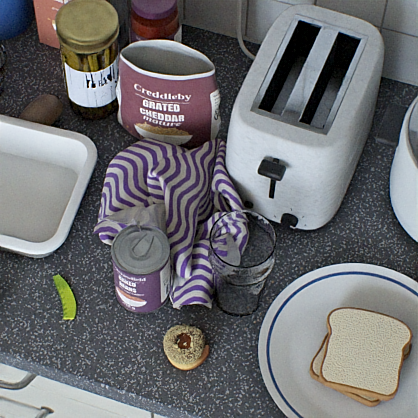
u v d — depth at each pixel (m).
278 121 1.502
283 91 1.613
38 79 1.774
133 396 1.505
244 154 1.530
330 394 1.495
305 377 1.508
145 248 1.497
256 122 1.501
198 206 1.576
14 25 1.795
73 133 1.650
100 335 1.548
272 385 1.489
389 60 1.746
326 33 1.578
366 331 1.513
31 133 1.658
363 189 1.669
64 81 1.772
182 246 1.545
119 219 1.528
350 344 1.503
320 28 1.588
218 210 1.638
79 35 1.583
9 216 1.639
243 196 1.604
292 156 1.495
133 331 1.551
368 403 1.478
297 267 1.602
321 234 1.630
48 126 1.656
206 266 1.559
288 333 1.538
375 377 1.479
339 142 1.488
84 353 1.535
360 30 1.582
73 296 1.576
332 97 1.607
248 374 1.519
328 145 1.483
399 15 1.662
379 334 1.511
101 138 1.717
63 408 1.743
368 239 1.625
